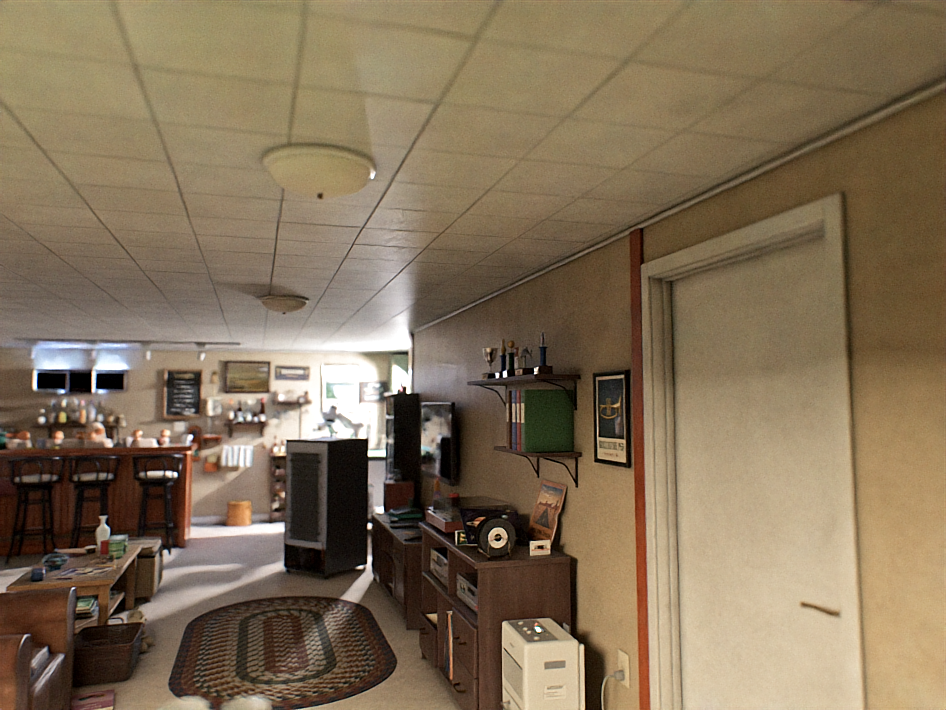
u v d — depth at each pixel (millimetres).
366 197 2526
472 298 4922
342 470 6353
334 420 7968
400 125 1878
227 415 9259
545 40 1444
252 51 1489
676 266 2634
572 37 1433
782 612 2219
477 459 4985
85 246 3303
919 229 1692
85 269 3856
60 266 3782
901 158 1743
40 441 7353
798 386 2168
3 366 8600
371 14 1348
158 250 3386
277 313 5701
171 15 1355
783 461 2223
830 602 2037
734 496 2445
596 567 3233
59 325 6525
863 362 1838
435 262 3678
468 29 1402
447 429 5274
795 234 2115
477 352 5031
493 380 3934
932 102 1668
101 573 4490
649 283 2828
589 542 3304
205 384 9211
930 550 1651
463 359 5368
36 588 4242
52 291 4596
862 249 1848
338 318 6039
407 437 6666
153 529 7516
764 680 2292
